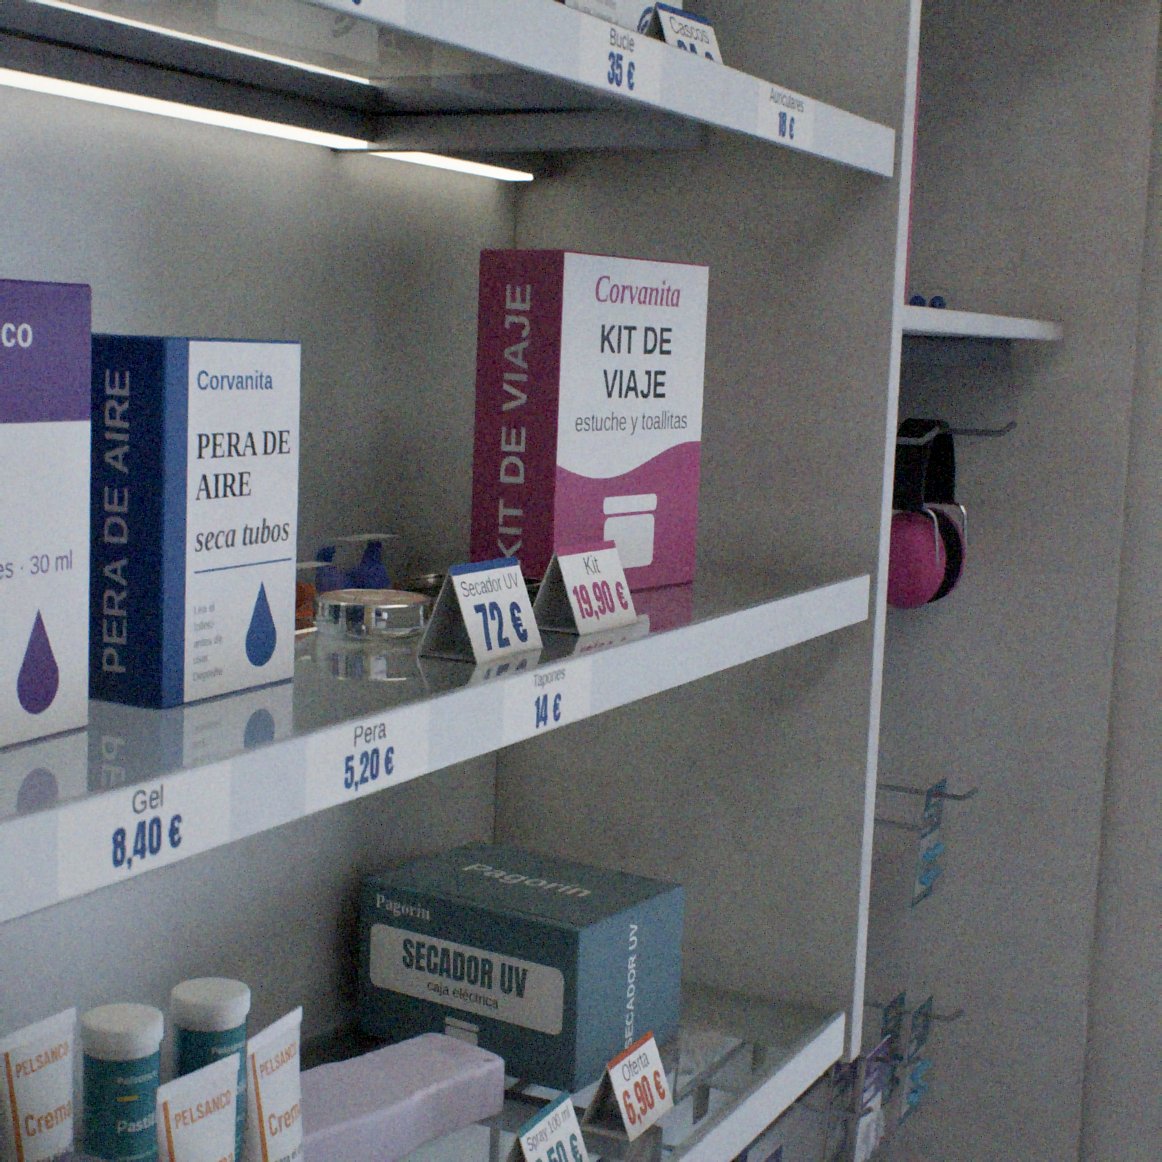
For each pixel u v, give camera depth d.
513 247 1.150
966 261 1.708
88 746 0.565
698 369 0.994
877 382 1.056
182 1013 0.803
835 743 1.086
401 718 0.628
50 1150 0.727
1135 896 1.737
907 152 1.046
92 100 0.803
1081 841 1.707
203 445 0.628
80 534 0.580
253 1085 0.722
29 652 0.563
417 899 1.002
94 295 0.825
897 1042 1.724
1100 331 1.660
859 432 1.063
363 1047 1.013
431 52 0.742
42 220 0.793
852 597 1.036
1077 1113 1.732
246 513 0.652
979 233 1.701
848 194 1.054
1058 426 1.684
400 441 1.056
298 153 0.948
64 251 0.806
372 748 0.614
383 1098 0.877
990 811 1.742
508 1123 0.922
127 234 0.840
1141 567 1.709
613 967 0.978
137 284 0.849
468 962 0.987
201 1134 0.686
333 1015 1.046
